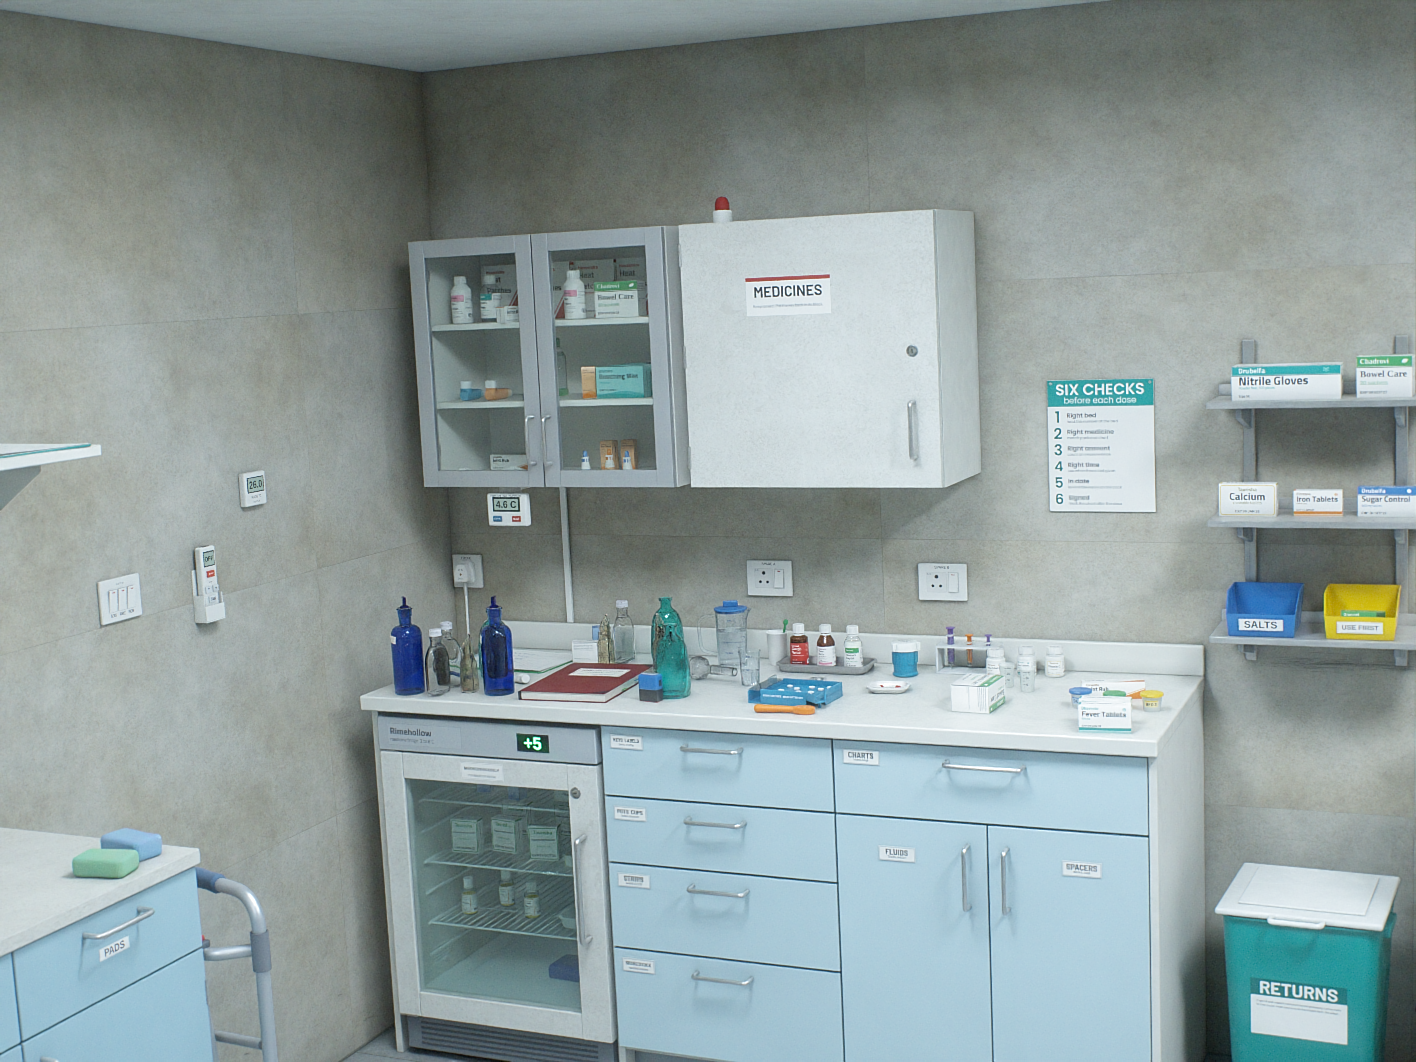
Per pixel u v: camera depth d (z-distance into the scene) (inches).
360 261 177.06
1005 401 166.82
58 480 140.47
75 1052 114.75
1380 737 157.57
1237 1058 149.33
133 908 119.60
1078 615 166.80
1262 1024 147.71
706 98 174.43
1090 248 161.87
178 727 153.42
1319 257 154.26
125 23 144.39
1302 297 155.25
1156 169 158.65
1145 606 164.23
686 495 180.96
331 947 173.58
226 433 158.87
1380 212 151.83
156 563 150.78
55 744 140.37
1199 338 159.15
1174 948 150.69
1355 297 153.54
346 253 174.92
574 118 180.26
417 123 185.96
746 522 178.77
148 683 149.99
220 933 158.58
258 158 162.50
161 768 151.51
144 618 149.50
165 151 151.26
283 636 166.49
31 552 137.95
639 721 159.35
